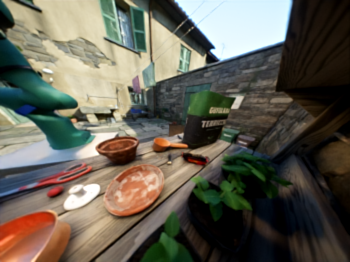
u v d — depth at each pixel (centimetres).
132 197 19.0
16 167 31.7
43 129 38.2
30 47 205.8
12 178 22.1
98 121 339.0
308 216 14.2
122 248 12.6
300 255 12.0
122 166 28.6
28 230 11.3
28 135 182.4
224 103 35.8
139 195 19.5
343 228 11.3
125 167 28.2
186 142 44.0
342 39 8.6
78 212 16.3
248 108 183.6
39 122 36.4
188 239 10.4
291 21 7.2
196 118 34.5
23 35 195.7
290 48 10.3
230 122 219.0
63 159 36.9
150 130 268.8
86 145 49.3
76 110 304.8
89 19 236.6
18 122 249.9
